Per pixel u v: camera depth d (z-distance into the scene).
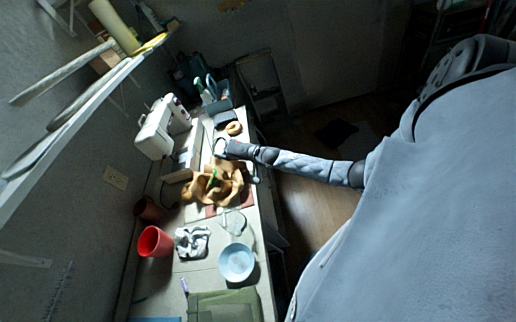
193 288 0.489
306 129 2.006
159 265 0.566
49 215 0.390
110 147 0.653
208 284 0.486
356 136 1.739
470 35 1.150
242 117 0.941
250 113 1.959
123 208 0.634
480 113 0.088
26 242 0.328
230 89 1.145
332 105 2.116
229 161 0.735
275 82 1.784
